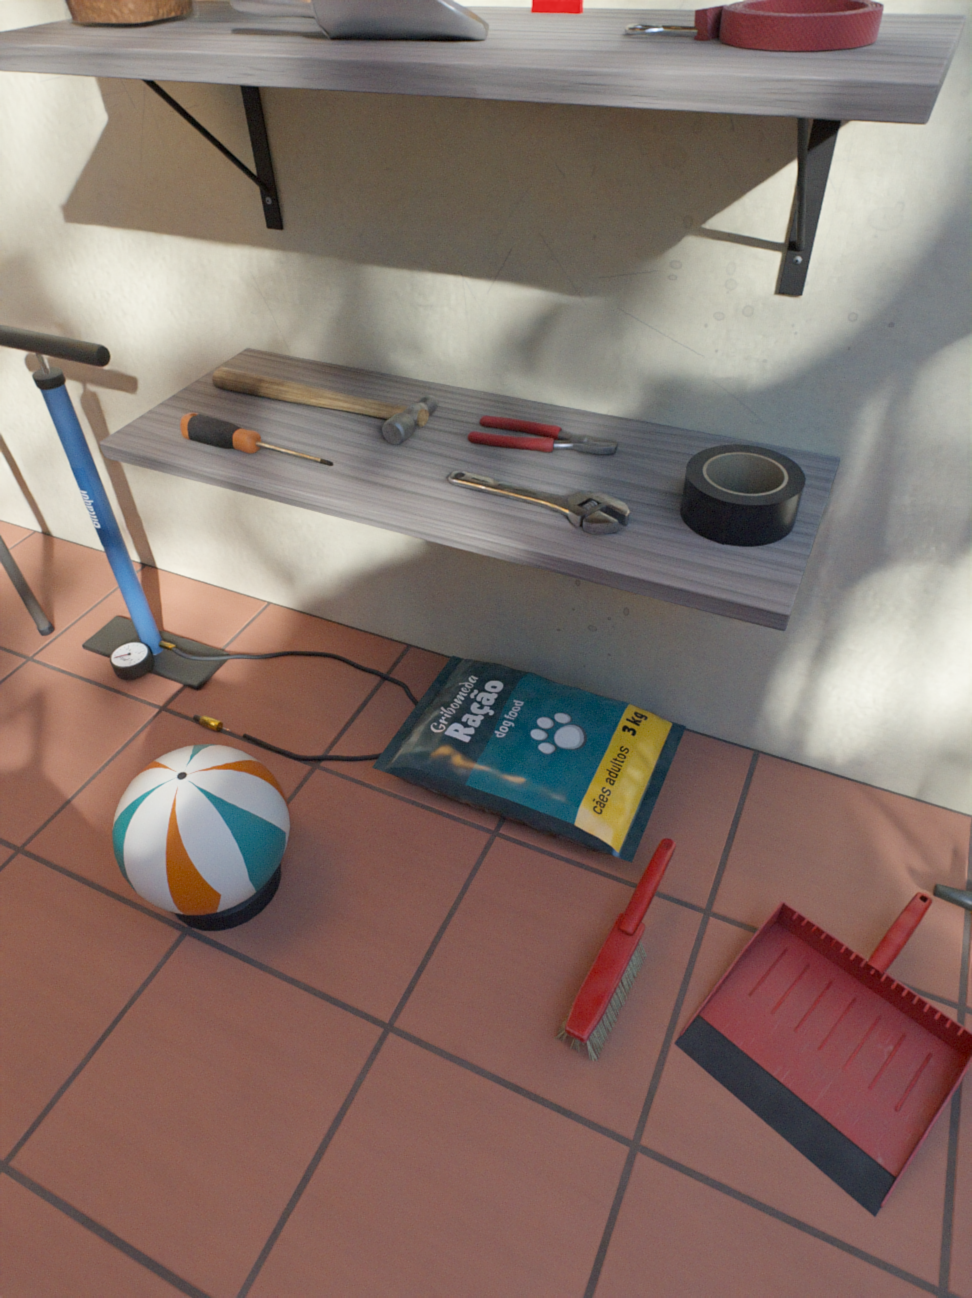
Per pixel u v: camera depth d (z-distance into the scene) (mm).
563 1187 877
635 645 1272
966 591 996
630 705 1260
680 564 822
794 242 841
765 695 1224
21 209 1258
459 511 901
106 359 1090
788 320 894
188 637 1531
